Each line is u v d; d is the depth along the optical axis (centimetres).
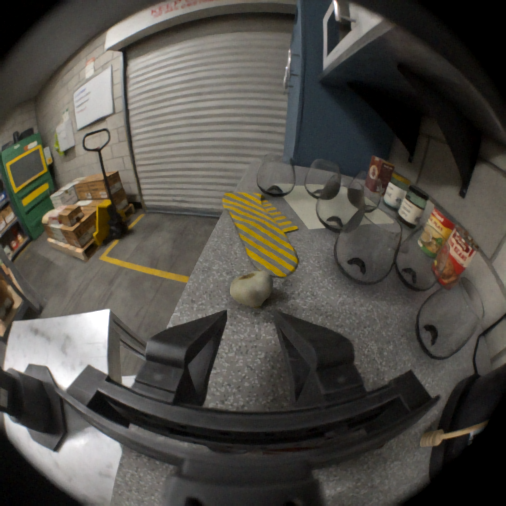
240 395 11.7
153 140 155.0
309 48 33.1
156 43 79.7
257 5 42.5
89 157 178.5
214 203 193.7
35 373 11.1
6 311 45.3
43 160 150.9
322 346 6.1
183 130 146.0
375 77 20.0
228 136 144.6
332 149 59.0
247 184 46.6
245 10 50.3
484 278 10.5
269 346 15.5
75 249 136.5
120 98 123.4
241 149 151.9
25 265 121.9
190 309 18.6
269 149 146.9
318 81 39.7
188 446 7.4
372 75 19.8
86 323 25.8
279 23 62.6
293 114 65.9
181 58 95.3
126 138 148.3
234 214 33.5
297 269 23.4
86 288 116.4
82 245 135.0
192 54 92.6
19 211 125.8
